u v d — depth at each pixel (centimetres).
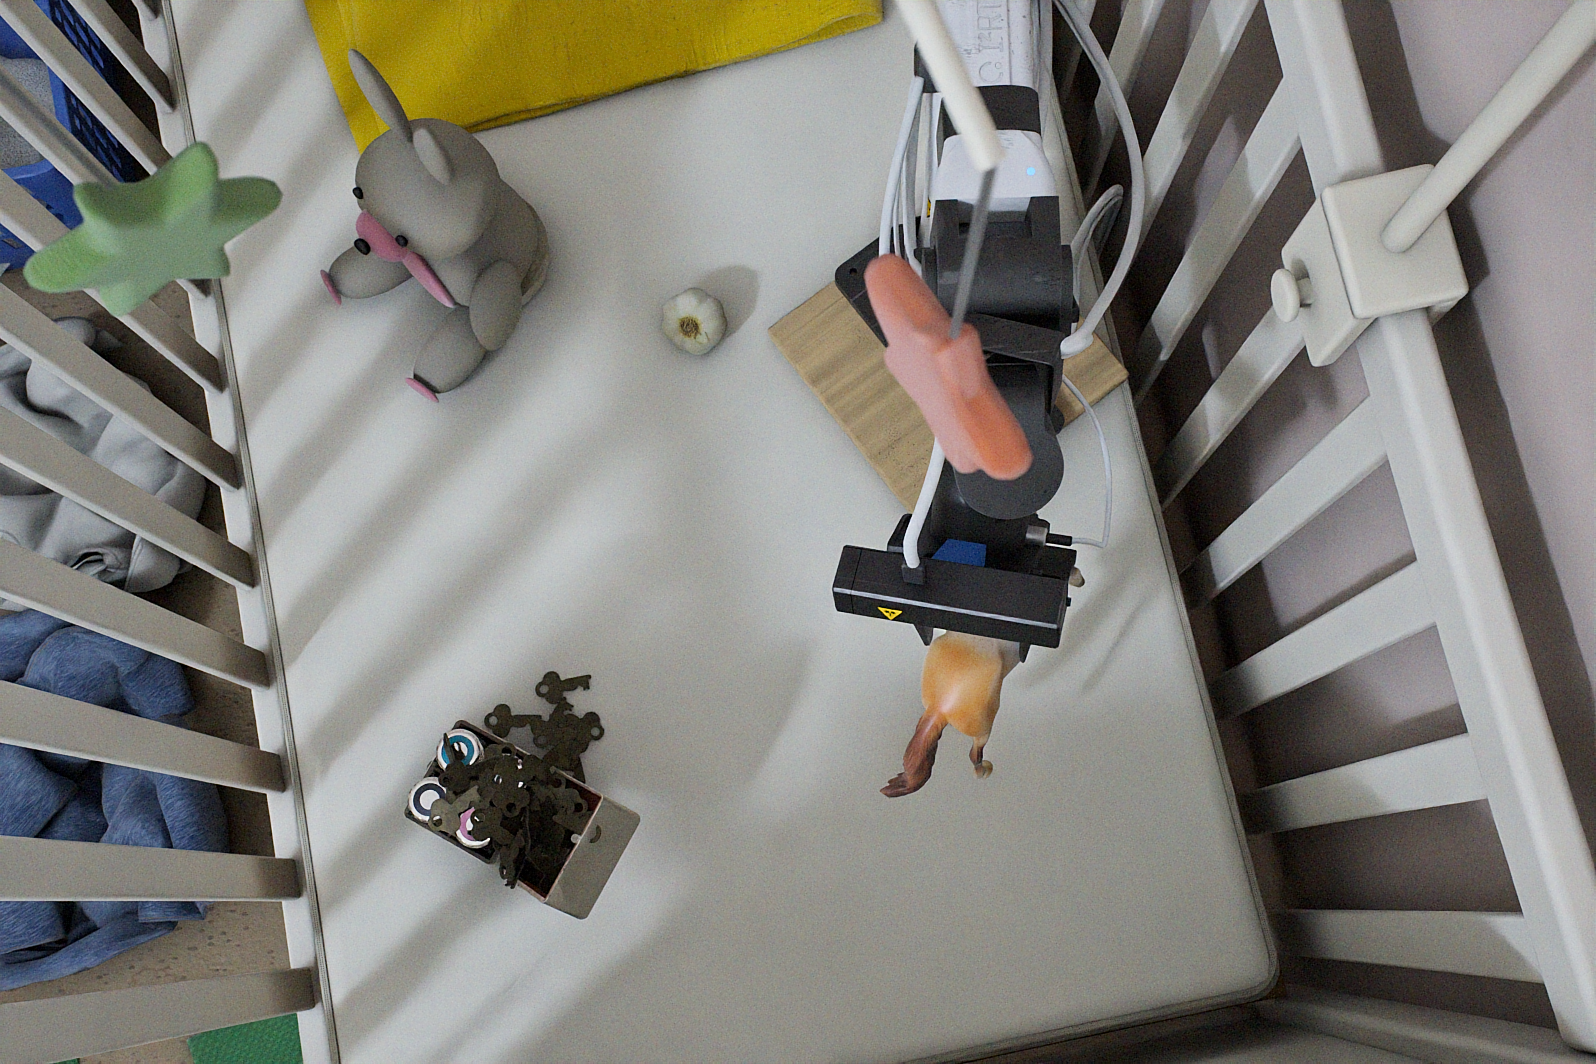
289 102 140.5
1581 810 93.6
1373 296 89.3
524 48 139.7
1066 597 96.0
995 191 96.6
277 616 133.1
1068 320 97.9
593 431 135.2
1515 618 87.7
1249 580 145.5
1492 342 92.1
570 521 133.9
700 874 128.7
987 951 127.5
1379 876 128.7
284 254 138.1
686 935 127.9
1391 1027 111.5
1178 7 133.8
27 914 174.4
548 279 137.6
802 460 134.7
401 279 134.9
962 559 98.0
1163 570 133.1
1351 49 93.5
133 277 48.6
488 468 134.7
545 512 134.0
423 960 127.7
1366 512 115.2
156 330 143.1
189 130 140.5
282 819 150.7
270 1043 178.6
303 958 148.5
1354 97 92.8
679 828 129.4
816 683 131.3
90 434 187.6
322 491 134.5
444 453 135.0
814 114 140.1
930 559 97.1
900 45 141.1
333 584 133.1
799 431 135.1
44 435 115.8
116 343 190.6
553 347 136.5
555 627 132.3
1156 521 134.0
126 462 183.3
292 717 131.6
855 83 140.6
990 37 98.4
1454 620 89.4
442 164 111.0
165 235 47.6
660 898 128.4
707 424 135.3
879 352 134.6
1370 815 111.8
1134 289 163.8
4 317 113.8
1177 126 122.1
